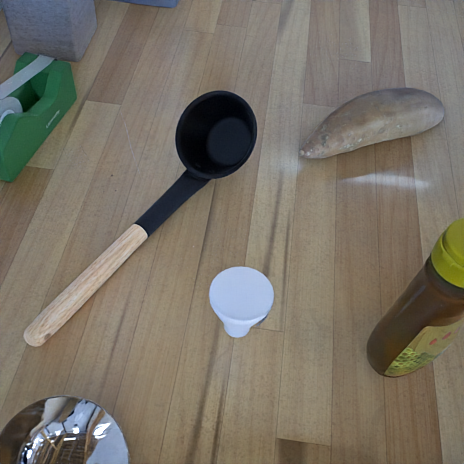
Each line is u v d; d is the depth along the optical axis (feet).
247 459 1.354
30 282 1.627
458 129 2.142
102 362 1.487
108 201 1.831
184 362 1.499
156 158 1.963
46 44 2.221
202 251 1.727
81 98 2.139
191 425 1.397
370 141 1.982
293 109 2.164
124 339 1.531
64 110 2.048
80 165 1.923
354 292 1.664
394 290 1.675
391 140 2.084
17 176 1.877
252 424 1.407
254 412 1.426
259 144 2.034
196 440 1.375
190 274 1.673
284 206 1.857
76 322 1.555
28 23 2.155
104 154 1.962
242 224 1.801
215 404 1.433
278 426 1.407
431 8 2.673
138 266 1.681
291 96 2.212
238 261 1.711
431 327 1.276
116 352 1.507
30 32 2.186
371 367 1.518
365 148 2.050
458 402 1.470
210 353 1.519
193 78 2.250
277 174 1.946
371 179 1.954
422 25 2.578
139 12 2.522
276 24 2.520
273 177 1.936
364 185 1.935
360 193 1.911
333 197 1.893
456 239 1.130
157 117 2.095
